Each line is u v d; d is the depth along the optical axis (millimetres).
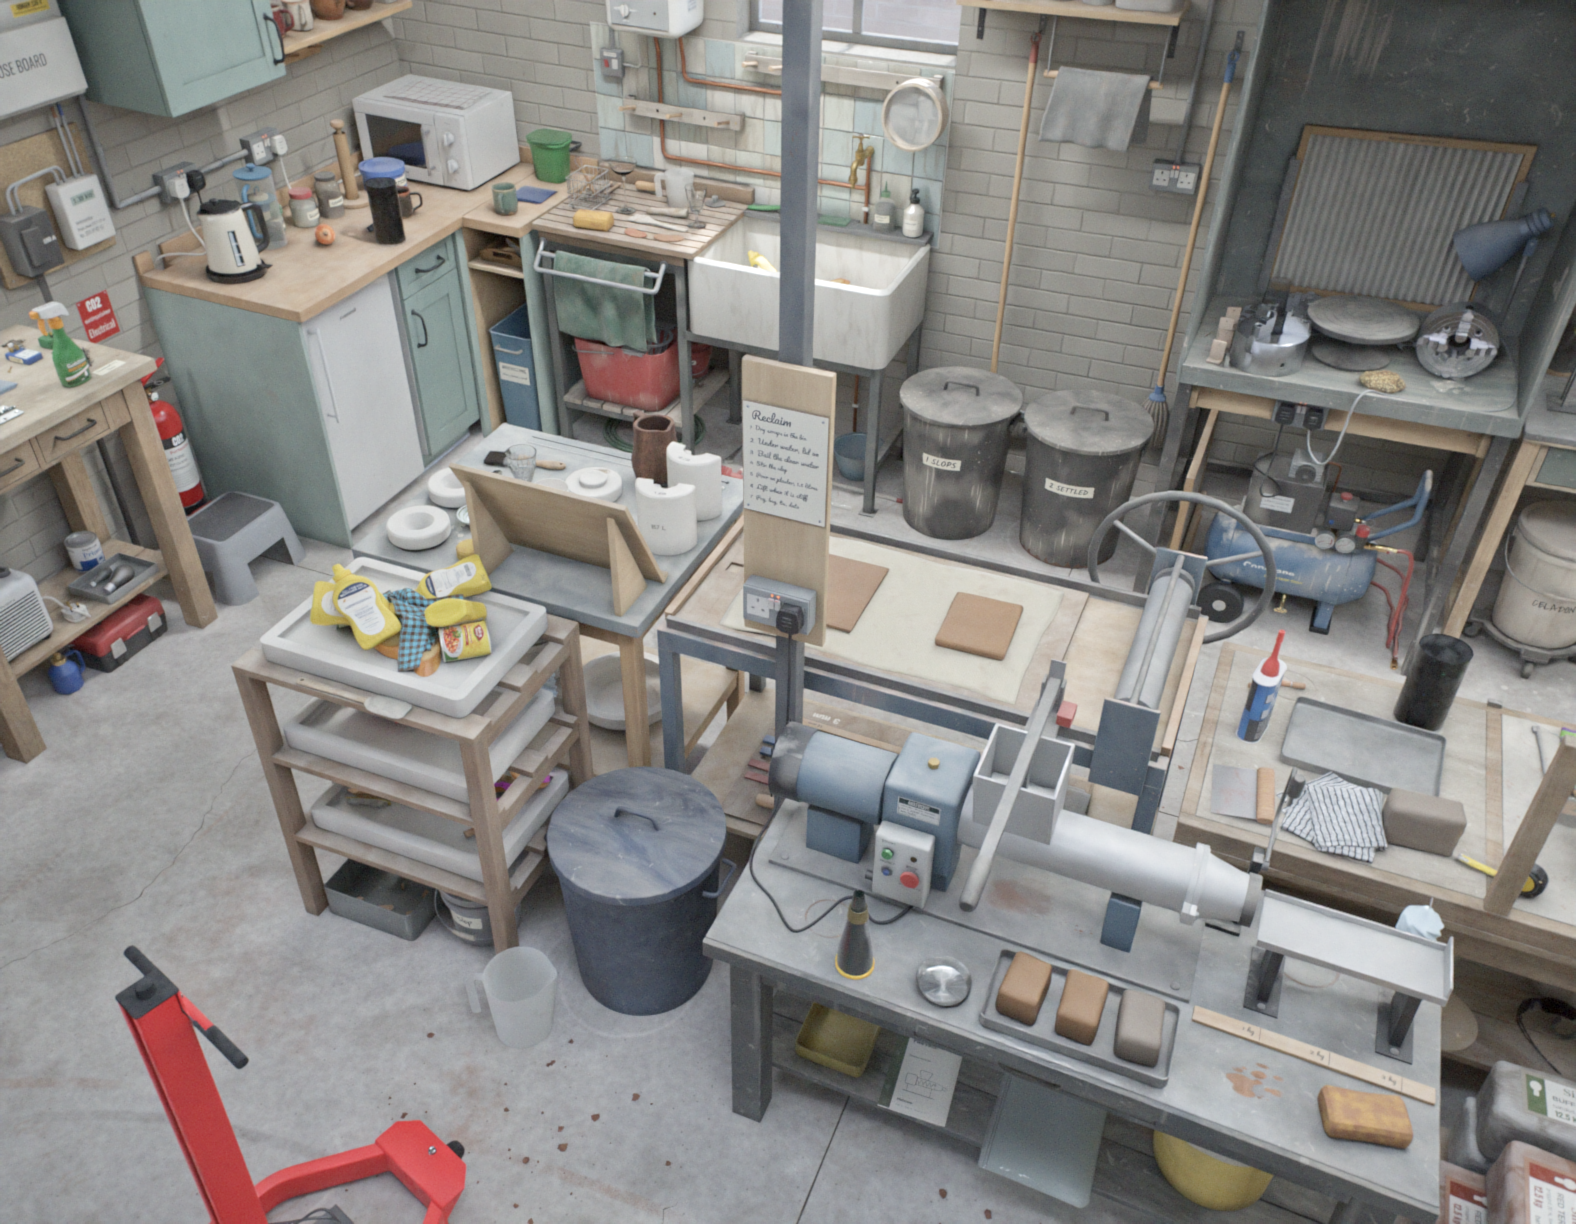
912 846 2572
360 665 2903
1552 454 3814
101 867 3609
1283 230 4205
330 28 4673
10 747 3893
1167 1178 2792
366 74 5181
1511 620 4283
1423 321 4229
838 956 2575
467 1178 2921
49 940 3423
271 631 2994
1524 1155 2568
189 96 4057
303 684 2926
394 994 3288
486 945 3392
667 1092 3081
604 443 5409
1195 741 4039
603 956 3105
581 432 5477
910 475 4811
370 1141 2988
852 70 4588
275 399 4497
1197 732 4071
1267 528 4296
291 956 3378
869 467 4887
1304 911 2519
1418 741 2950
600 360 5105
